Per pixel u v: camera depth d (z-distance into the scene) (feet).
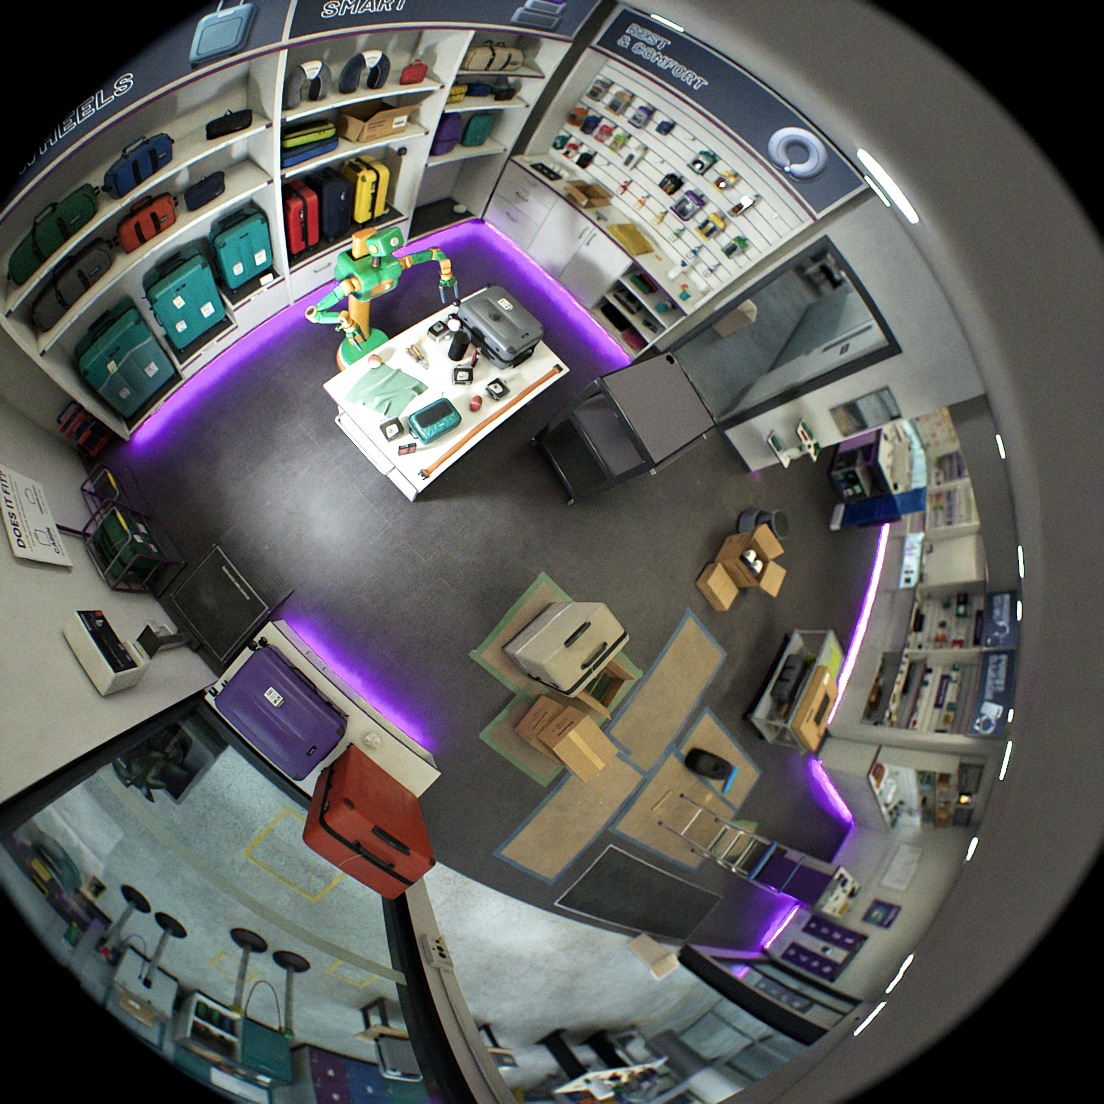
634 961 8.733
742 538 11.199
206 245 4.590
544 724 7.862
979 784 6.659
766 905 11.594
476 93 4.813
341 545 7.690
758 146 4.366
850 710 12.872
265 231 4.964
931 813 10.528
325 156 4.095
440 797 7.682
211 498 6.604
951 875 6.693
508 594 8.973
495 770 8.266
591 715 9.367
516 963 7.348
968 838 7.456
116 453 5.512
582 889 8.548
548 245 9.400
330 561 7.559
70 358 3.177
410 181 6.486
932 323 5.017
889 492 13.342
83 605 3.171
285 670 5.185
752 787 11.429
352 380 6.397
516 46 3.906
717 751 10.878
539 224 8.935
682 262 8.014
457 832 7.662
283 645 5.824
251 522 6.951
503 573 8.992
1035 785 0.358
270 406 7.308
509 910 7.689
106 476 5.008
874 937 7.452
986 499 8.243
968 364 4.813
